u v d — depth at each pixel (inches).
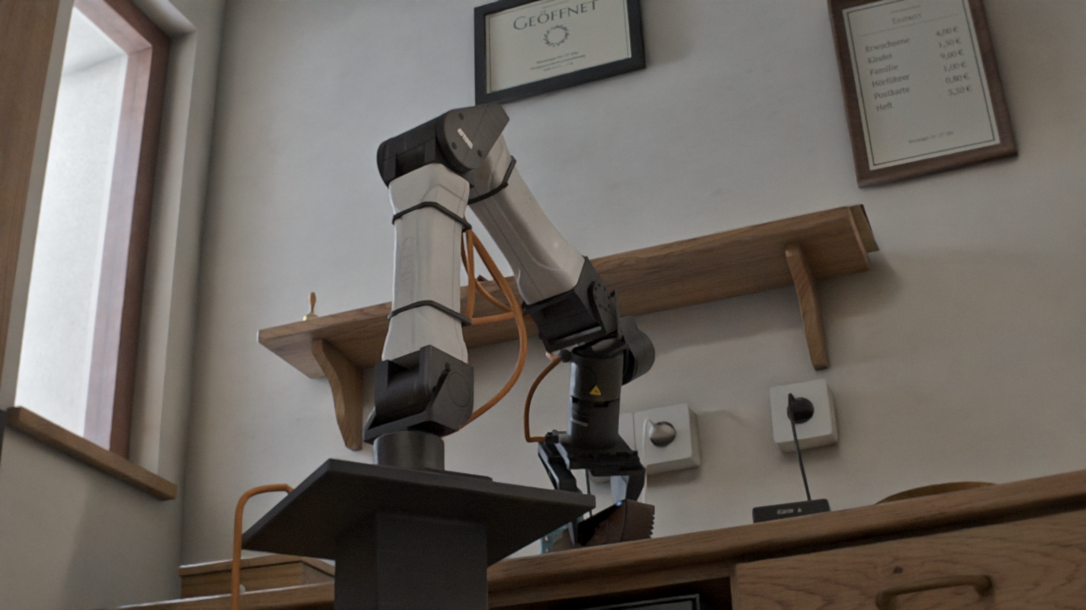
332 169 96.39
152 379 91.20
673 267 77.34
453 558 45.44
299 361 87.37
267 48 103.53
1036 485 50.21
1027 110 78.49
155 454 88.71
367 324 82.76
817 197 81.53
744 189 83.58
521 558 57.02
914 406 74.50
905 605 50.98
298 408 89.71
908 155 79.74
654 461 77.16
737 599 54.35
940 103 80.21
